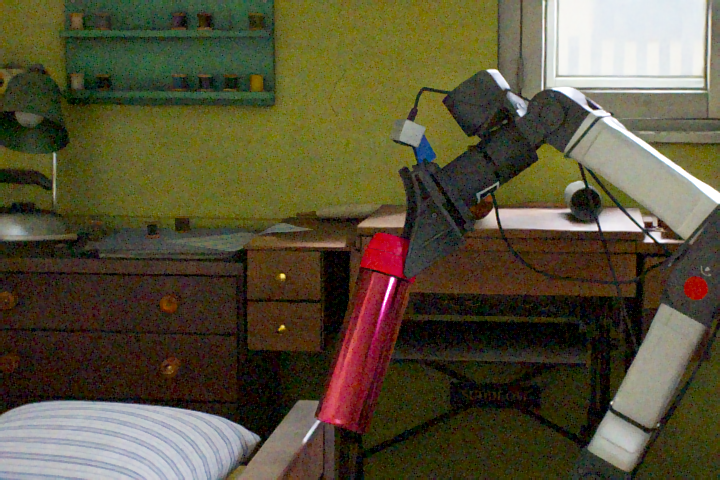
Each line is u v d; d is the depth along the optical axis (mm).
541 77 3564
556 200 3561
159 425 1977
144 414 2002
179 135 3649
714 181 3514
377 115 3588
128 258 3283
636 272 3219
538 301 3198
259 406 3450
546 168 3556
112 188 3682
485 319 3611
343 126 3600
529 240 3088
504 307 3423
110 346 3300
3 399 3342
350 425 1965
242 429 2134
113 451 1860
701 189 1925
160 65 3622
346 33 3576
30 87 3409
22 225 3345
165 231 3555
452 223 1961
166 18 3608
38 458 1837
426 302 3442
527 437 3630
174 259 3269
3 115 3472
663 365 1959
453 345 3290
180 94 3580
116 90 3630
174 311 3246
